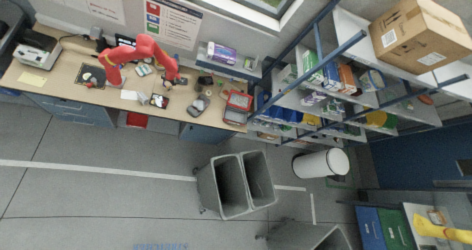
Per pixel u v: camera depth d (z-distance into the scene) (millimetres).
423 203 2482
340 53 1050
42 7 1352
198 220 2175
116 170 2038
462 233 1826
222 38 1492
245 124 1733
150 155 2215
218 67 1518
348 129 2301
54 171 1849
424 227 2075
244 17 1326
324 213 2844
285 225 2297
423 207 2305
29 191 1745
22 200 1713
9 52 1617
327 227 1866
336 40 1486
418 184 2665
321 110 1811
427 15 996
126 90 1502
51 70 1357
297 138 2493
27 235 1657
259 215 2462
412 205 2248
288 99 1713
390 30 1097
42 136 1905
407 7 1049
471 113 2275
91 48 1511
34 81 1297
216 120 1713
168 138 2357
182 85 1703
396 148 2960
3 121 1844
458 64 1558
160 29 1439
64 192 1825
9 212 1665
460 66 1558
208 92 1779
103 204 1901
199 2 1262
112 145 2103
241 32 1426
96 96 1408
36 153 1847
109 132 2134
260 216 2462
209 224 2204
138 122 2129
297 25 1381
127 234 1893
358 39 957
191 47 1597
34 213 1712
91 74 1444
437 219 2224
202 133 2023
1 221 1635
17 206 1691
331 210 2909
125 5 1278
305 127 2148
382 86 1558
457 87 1402
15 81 1263
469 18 1300
